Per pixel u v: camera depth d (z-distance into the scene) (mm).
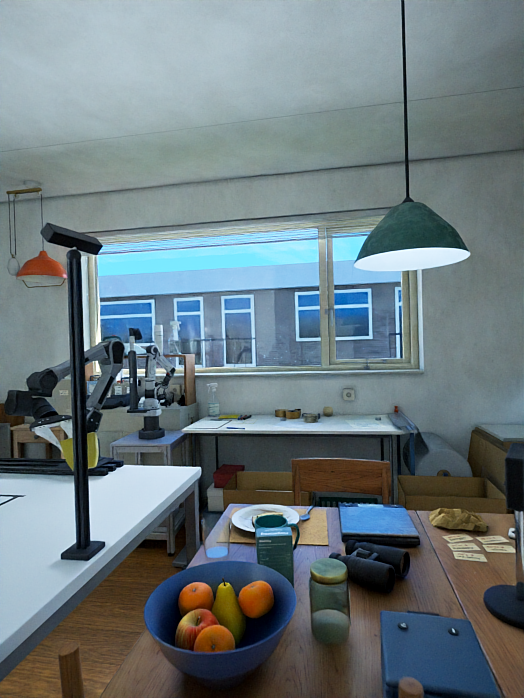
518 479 747
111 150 2784
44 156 2841
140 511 1032
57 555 818
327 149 2857
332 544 1096
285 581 746
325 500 2906
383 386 3133
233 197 3311
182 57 1919
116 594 2187
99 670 1668
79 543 817
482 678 522
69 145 2701
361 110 2394
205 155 2894
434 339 3066
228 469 2883
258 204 3278
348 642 732
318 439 3221
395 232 1176
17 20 1680
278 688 638
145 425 2747
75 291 810
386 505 1294
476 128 2632
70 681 490
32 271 3090
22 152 2776
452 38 1848
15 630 600
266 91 2191
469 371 3027
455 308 3038
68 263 812
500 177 2975
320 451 3220
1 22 1687
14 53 1863
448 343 3050
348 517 1185
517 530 804
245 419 3051
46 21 1689
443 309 3052
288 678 657
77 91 2146
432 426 3076
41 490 1212
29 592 694
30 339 3640
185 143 2718
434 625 622
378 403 3141
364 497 3168
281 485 2608
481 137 2750
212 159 2958
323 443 3215
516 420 2978
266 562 856
